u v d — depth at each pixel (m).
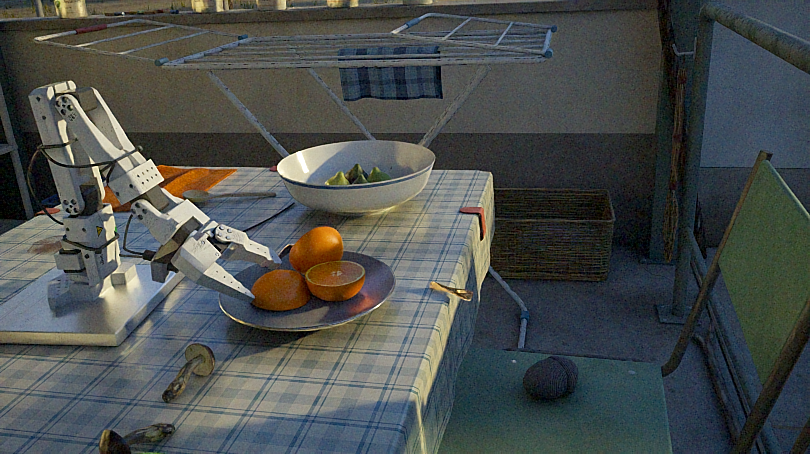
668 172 2.549
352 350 0.757
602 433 1.063
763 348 0.842
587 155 2.740
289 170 1.206
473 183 1.266
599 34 2.572
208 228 0.826
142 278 0.916
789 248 0.853
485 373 1.228
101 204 0.841
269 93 2.929
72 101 0.758
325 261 0.877
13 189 3.199
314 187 1.065
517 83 2.698
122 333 0.797
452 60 1.578
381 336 0.781
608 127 2.685
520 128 2.758
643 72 2.587
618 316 2.298
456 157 2.856
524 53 1.565
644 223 2.789
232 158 3.074
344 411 0.657
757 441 1.699
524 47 1.747
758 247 0.960
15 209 3.237
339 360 0.740
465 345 0.950
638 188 2.744
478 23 2.649
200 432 0.639
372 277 0.888
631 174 2.730
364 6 2.768
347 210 1.085
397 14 2.681
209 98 2.995
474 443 1.057
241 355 0.759
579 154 2.745
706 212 2.717
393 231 1.070
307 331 0.800
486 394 1.171
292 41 2.094
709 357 2.000
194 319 0.841
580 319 2.292
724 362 2.022
